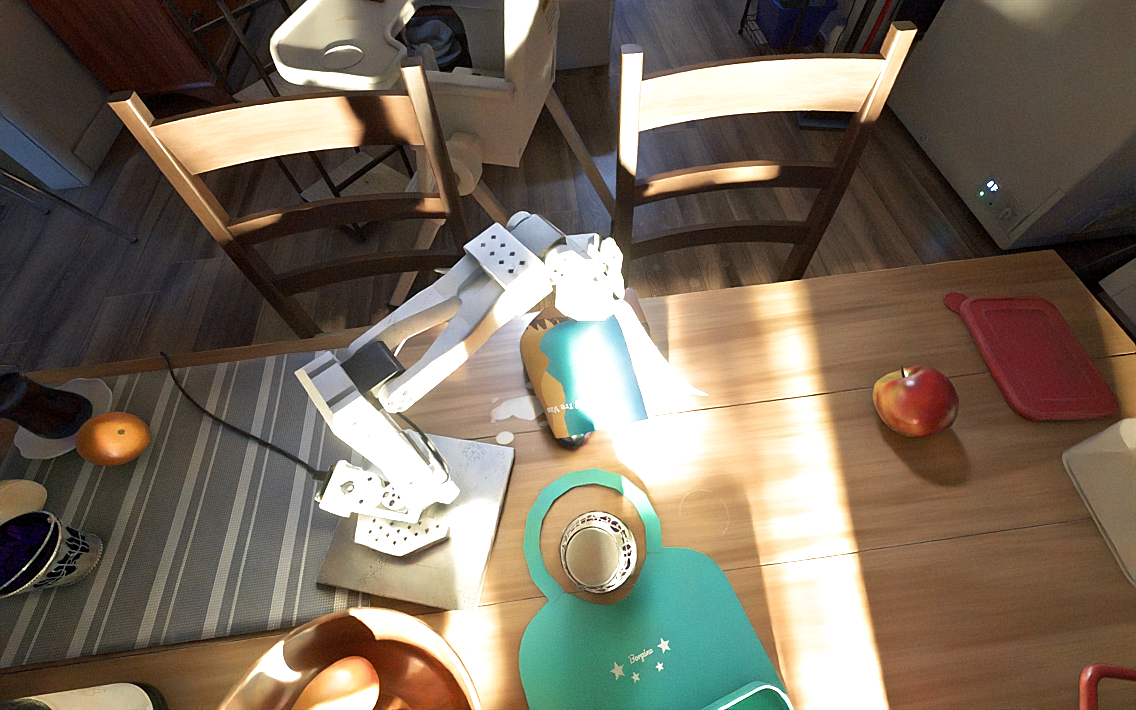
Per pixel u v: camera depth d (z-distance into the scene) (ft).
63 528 1.439
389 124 2.153
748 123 6.504
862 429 1.710
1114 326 1.895
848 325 1.936
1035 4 4.492
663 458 1.677
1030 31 4.565
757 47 7.144
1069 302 1.960
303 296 5.201
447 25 7.338
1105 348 1.846
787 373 1.833
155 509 1.634
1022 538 1.510
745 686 1.304
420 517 1.559
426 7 6.204
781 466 1.650
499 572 1.506
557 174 6.091
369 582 1.465
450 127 3.276
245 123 2.073
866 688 1.327
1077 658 1.347
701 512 1.580
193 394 1.853
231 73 7.544
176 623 1.451
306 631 1.271
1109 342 1.859
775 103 2.257
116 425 1.634
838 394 1.782
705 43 7.572
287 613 1.456
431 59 3.475
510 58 2.799
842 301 1.997
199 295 5.252
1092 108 4.142
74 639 1.435
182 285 5.333
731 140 6.331
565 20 6.675
